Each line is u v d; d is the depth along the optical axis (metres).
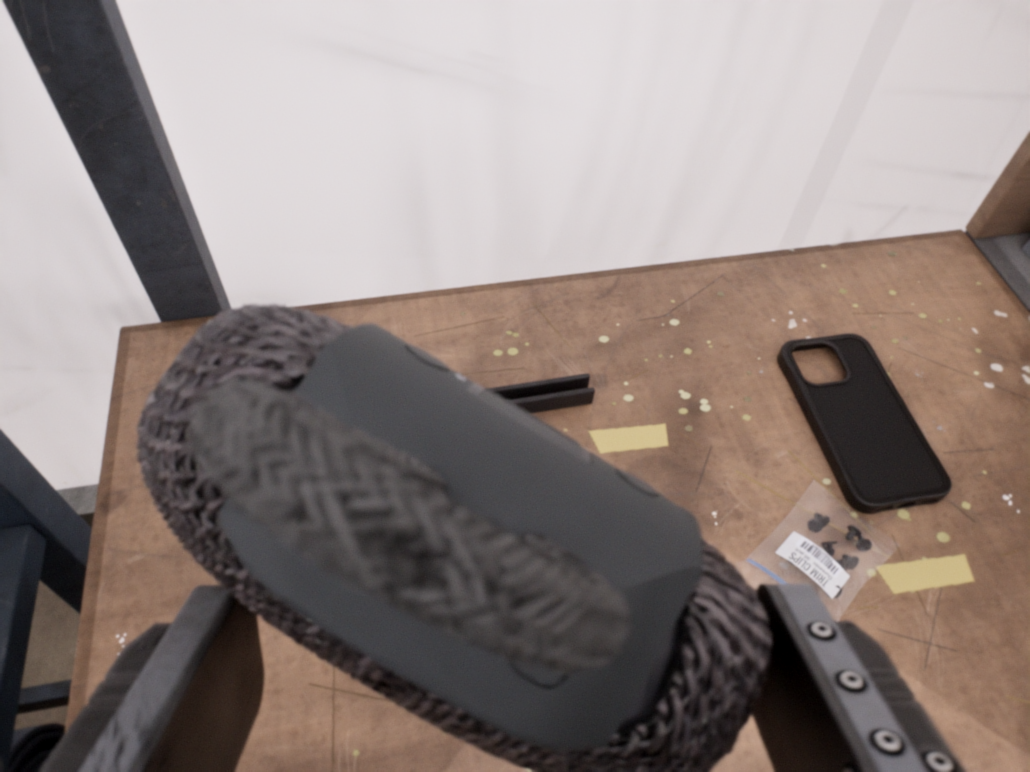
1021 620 0.489
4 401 1.193
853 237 1.293
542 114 0.976
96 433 1.303
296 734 0.429
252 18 0.807
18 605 0.650
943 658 0.472
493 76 0.920
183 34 0.805
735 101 1.024
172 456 0.084
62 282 1.032
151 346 0.592
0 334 1.082
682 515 0.091
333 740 0.428
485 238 1.128
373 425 0.078
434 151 0.989
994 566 0.511
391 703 0.442
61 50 0.429
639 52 0.937
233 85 0.862
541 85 0.943
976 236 0.708
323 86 0.885
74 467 1.365
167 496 0.085
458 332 0.614
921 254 0.696
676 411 0.577
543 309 0.633
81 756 0.083
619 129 1.018
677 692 0.081
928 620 0.486
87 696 0.436
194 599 0.103
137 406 0.557
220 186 0.963
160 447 0.085
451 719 0.084
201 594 0.104
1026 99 1.120
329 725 0.433
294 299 1.149
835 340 0.611
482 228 1.112
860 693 0.088
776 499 0.535
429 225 1.086
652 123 1.022
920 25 0.982
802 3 0.924
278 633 0.463
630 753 0.080
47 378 1.173
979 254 0.700
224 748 0.099
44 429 1.267
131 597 0.472
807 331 0.632
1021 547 0.521
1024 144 0.640
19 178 0.900
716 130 1.057
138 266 0.561
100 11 0.417
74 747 0.085
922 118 1.111
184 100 0.864
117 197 0.511
